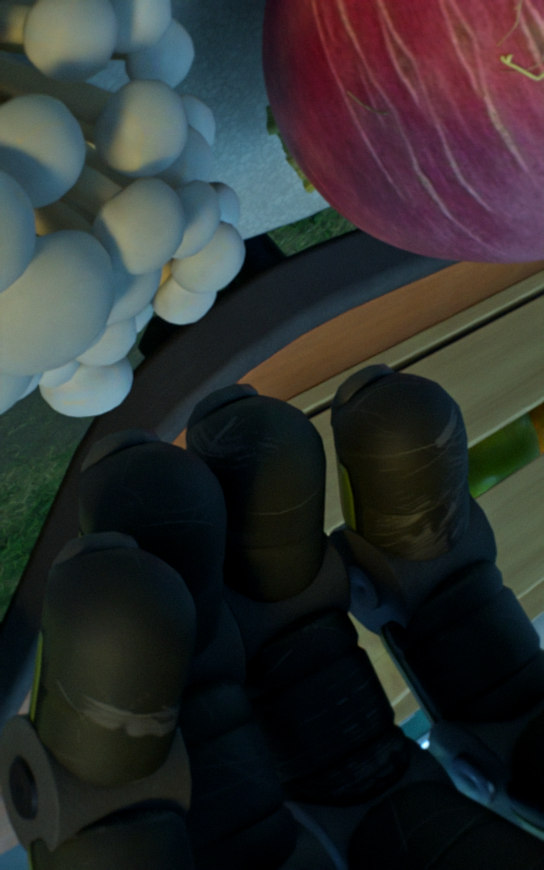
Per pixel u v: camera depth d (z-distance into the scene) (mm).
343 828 127
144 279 177
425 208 233
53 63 165
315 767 129
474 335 585
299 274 481
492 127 214
